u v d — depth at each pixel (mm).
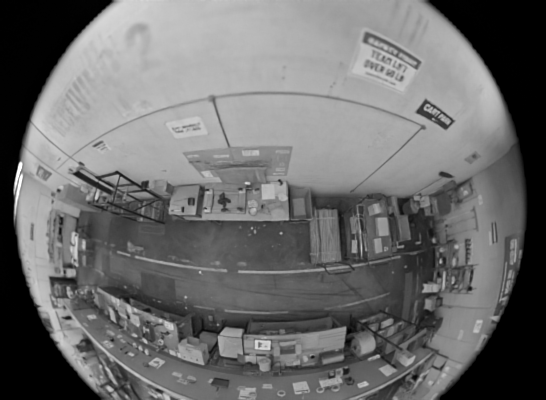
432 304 2407
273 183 2745
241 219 2563
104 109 760
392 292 2856
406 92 790
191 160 1986
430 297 2513
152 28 315
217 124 1409
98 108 700
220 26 486
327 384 1135
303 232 3355
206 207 2561
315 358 1819
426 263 2999
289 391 1104
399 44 401
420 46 301
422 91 690
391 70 653
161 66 658
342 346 1870
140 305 2506
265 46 674
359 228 2450
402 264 3059
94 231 3218
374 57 606
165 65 663
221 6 337
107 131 1056
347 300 2886
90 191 2585
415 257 3086
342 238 3308
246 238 3316
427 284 2641
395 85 773
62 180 1555
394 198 3273
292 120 1394
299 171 2423
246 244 3279
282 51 712
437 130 1038
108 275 2834
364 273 3056
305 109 1247
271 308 2878
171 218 3425
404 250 3166
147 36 357
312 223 2984
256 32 565
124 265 2995
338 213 3476
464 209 2049
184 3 232
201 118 1299
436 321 1819
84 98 465
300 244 3281
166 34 417
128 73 570
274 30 552
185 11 298
